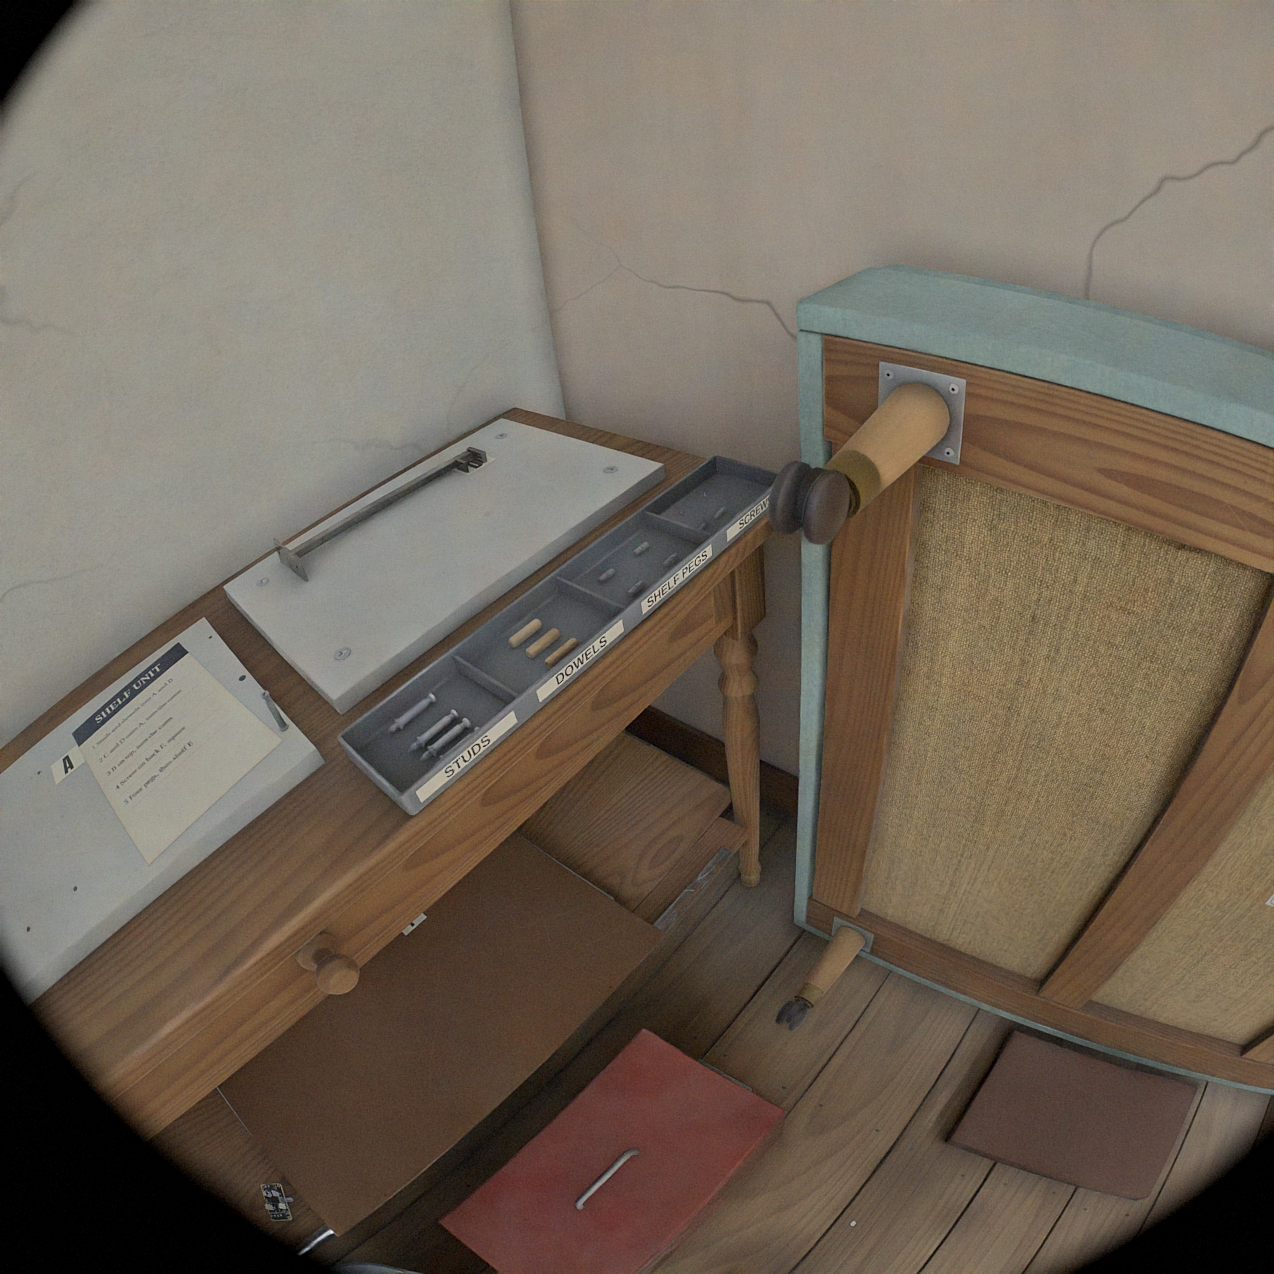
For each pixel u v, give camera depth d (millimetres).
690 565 601
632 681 635
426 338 820
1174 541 447
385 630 554
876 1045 835
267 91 541
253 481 684
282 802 428
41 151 366
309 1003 406
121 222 470
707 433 903
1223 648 453
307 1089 586
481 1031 686
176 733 457
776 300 749
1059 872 668
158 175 484
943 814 734
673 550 639
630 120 730
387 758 460
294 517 739
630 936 800
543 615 579
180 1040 275
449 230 793
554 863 894
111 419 526
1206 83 384
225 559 676
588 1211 523
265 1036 372
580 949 786
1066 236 535
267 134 563
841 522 397
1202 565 440
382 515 704
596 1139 605
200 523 641
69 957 280
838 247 675
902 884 845
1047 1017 773
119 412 532
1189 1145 557
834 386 538
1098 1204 531
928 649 639
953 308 495
